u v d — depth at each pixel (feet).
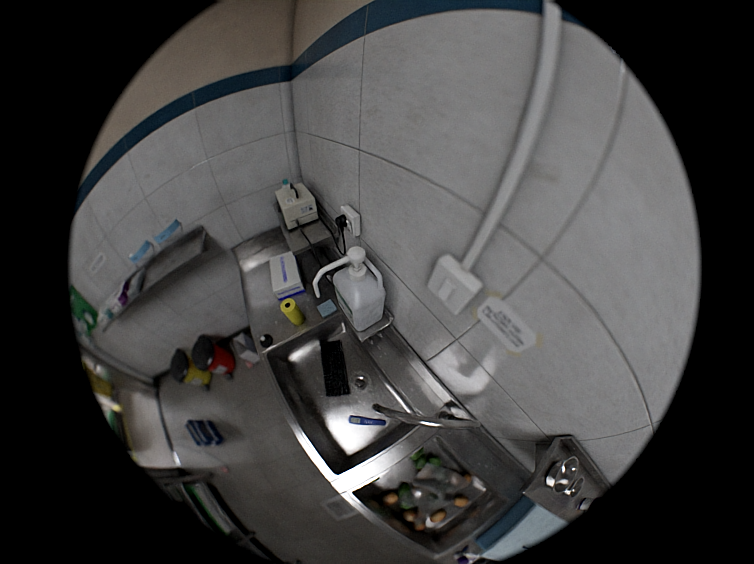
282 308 2.297
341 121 1.284
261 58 1.091
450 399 1.816
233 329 4.459
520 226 0.618
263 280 3.125
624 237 0.243
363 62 0.725
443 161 0.783
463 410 1.666
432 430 1.772
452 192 0.835
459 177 0.759
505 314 0.848
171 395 2.439
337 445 1.981
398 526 0.728
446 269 0.968
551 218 0.488
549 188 0.447
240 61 0.917
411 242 1.309
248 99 1.533
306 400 2.433
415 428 1.797
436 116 0.664
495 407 1.192
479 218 0.776
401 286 1.733
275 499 1.535
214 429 2.429
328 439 2.031
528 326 0.740
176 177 1.462
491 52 0.277
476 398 1.412
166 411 1.883
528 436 0.871
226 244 2.969
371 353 2.487
